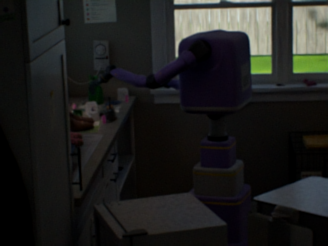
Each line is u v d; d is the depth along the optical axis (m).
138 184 6.311
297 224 3.662
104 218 3.787
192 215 3.785
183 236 3.614
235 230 5.342
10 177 3.171
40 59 3.272
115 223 3.719
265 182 6.241
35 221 3.239
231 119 6.162
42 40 3.312
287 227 3.684
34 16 3.223
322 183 4.109
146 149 6.252
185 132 6.205
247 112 6.143
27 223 3.192
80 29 6.102
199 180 5.381
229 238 5.356
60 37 3.654
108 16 6.066
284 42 6.106
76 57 6.146
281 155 6.191
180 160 6.251
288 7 6.060
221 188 5.344
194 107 5.206
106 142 4.876
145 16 6.051
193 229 3.621
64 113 3.753
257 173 6.231
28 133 3.163
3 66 3.117
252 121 6.154
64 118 3.751
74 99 6.115
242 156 6.213
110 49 6.117
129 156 6.187
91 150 4.698
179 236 3.609
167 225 3.672
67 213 3.780
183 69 5.080
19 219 3.204
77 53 6.139
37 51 3.225
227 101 5.134
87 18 6.080
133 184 6.260
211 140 5.377
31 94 3.133
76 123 5.144
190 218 3.748
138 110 6.195
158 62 6.098
